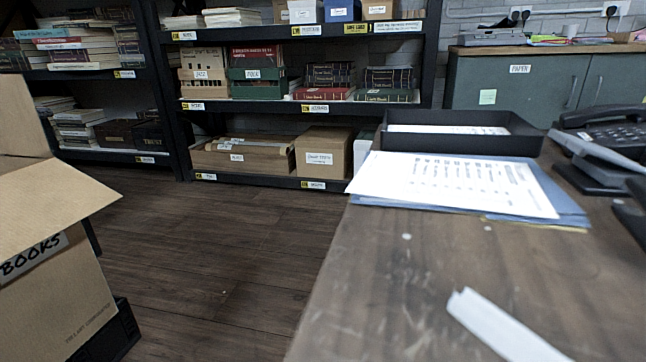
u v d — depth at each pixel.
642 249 0.375
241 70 2.013
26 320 0.768
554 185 0.514
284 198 2.134
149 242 1.718
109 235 1.795
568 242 0.392
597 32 1.927
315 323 0.295
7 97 0.765
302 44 2.395
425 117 0.881
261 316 1.234
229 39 1.887
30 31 2.184
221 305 1.293
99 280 0.948
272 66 1.988
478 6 2.023
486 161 0.616
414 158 0.645
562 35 1.911
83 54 2.172
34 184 0.712
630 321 0.285
